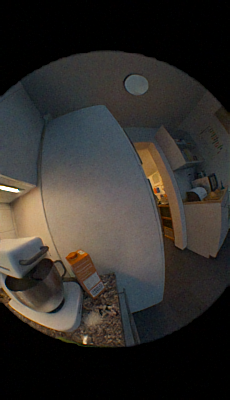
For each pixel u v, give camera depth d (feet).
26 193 1.129
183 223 2.899
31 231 1.064
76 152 1.212
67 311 0.231
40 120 1.022
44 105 1.006
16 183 0.679
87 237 1.089
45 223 1.090
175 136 3.100
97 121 1.301
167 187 3.464
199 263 1.391
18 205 1.102
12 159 0.529
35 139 0.991
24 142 0.708
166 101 1.388
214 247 1.042
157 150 3.221
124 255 1.068
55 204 1.125
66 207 1.124
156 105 1.787
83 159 1.199
